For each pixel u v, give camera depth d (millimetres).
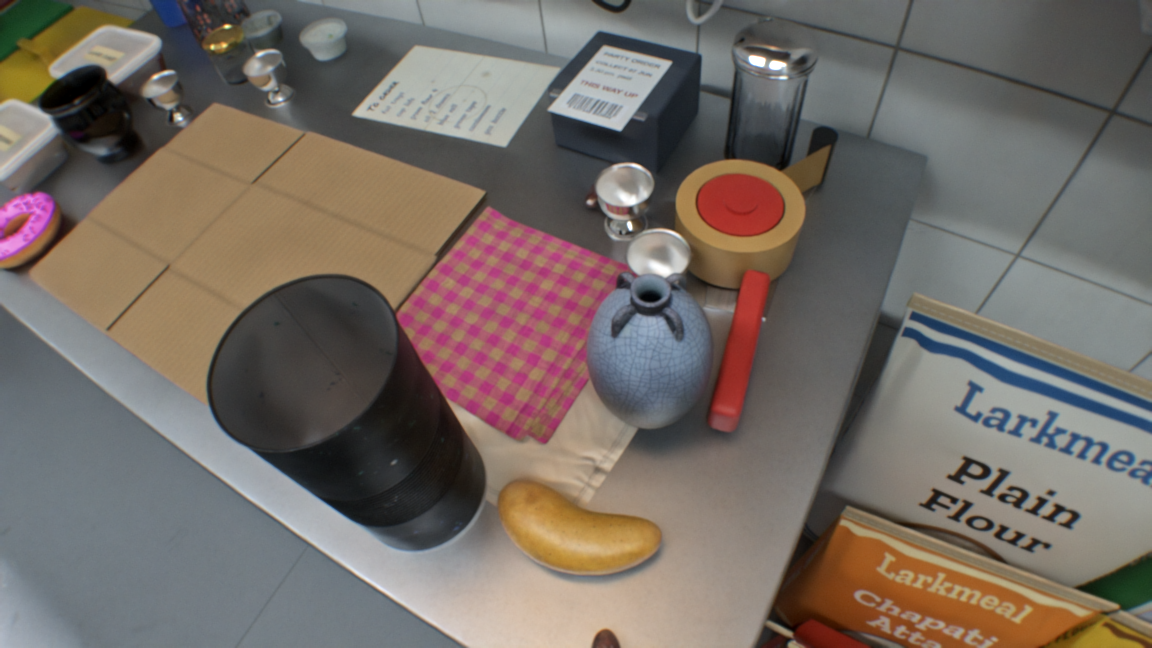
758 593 407
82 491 1478
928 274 746
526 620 412
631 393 396
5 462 1544
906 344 680
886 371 713
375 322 363
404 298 566
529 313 545
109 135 702
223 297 587
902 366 696
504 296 557
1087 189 556
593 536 399
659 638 398
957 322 627
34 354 1747
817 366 497
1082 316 667
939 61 546
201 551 1371
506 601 420
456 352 529
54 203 674
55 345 584
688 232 518
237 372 327
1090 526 670
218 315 574
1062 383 604
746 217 518
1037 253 641
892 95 597
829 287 537
